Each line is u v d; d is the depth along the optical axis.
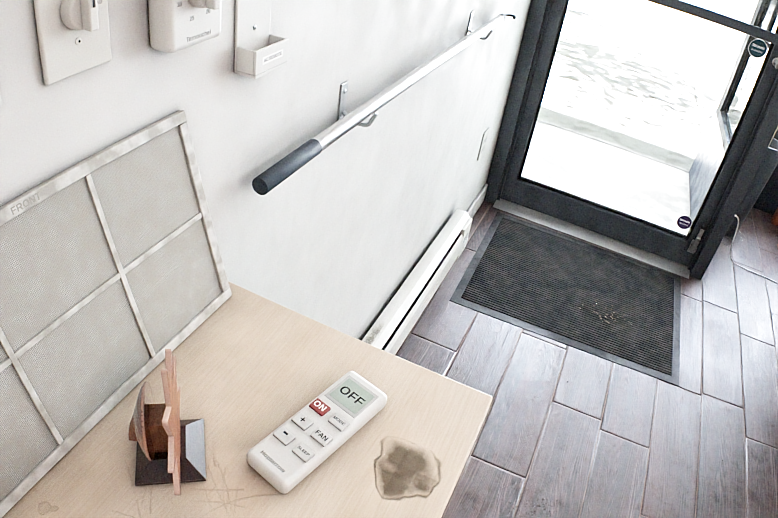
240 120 0.684
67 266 0.470
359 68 0.942
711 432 1.695
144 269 0.556
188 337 0.625
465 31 1.441
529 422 1.663
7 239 0.412
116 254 0.517
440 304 2.035
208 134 0.635
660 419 1.722
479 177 2.390
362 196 1.175
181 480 0.482
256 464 0.497
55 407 0.470
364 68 0.960
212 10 0.518
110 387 0.530
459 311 2.019
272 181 0.719
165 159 0.561
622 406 1.751
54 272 0.458
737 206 2.153
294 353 0.630
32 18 0.374
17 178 0.414
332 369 0.620
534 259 2.316
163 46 0.489
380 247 1.421
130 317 0.546
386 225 1.402
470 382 1.762
